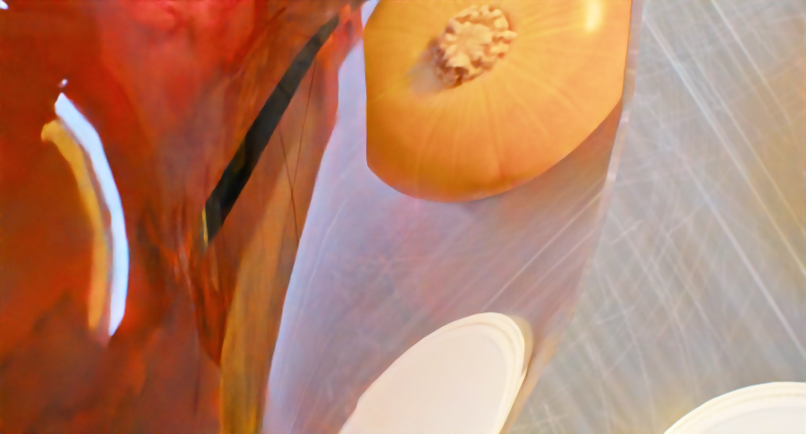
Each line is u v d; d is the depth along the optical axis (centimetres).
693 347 49.8
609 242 50.2
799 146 49.3
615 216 50.1
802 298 49.3
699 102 49.8
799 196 49.3
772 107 49.4
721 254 49.6
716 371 49.7
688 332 49.8
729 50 49.6
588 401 50.2
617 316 50.1
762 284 49.5
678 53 49.9
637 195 50.0
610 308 50.2
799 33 49.3
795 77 49.3
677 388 49.8
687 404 49.8
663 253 49.9
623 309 50.1
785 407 39.6
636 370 50.0
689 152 49.8
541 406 50.5
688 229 49.8
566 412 50.3
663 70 49.9
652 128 50.0
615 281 50.1
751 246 49.5
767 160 49.4
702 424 40.0
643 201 50.0
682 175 49.8
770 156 49.4
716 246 49.7
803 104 49.3
